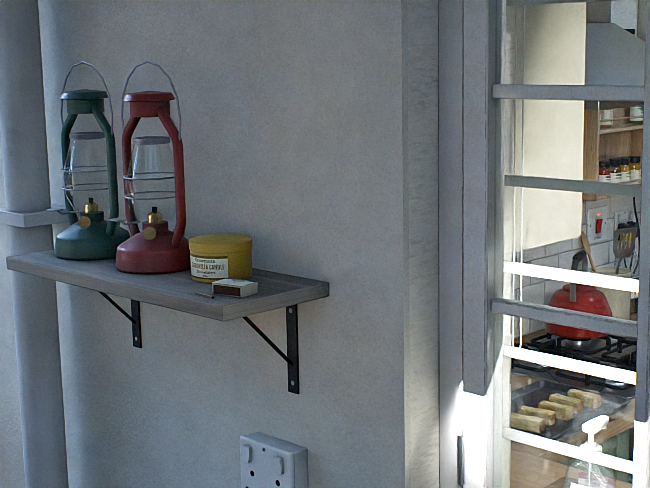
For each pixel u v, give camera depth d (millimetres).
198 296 1525
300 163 1614
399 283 1493
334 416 1637
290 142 1622
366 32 1473
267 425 1748
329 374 1632
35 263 1791
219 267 1600
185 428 1904
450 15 1462
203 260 1604
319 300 1625
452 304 1527
